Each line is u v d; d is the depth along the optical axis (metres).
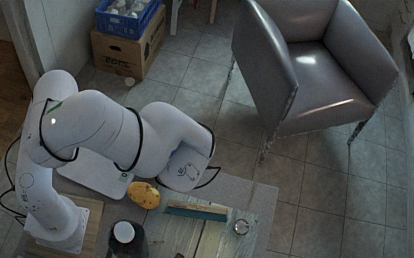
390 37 2.979
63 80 0.532
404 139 2.273
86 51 2.329
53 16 1.797
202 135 0.596
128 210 0.900
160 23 2.340
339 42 1.879
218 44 2.620
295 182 2.005
